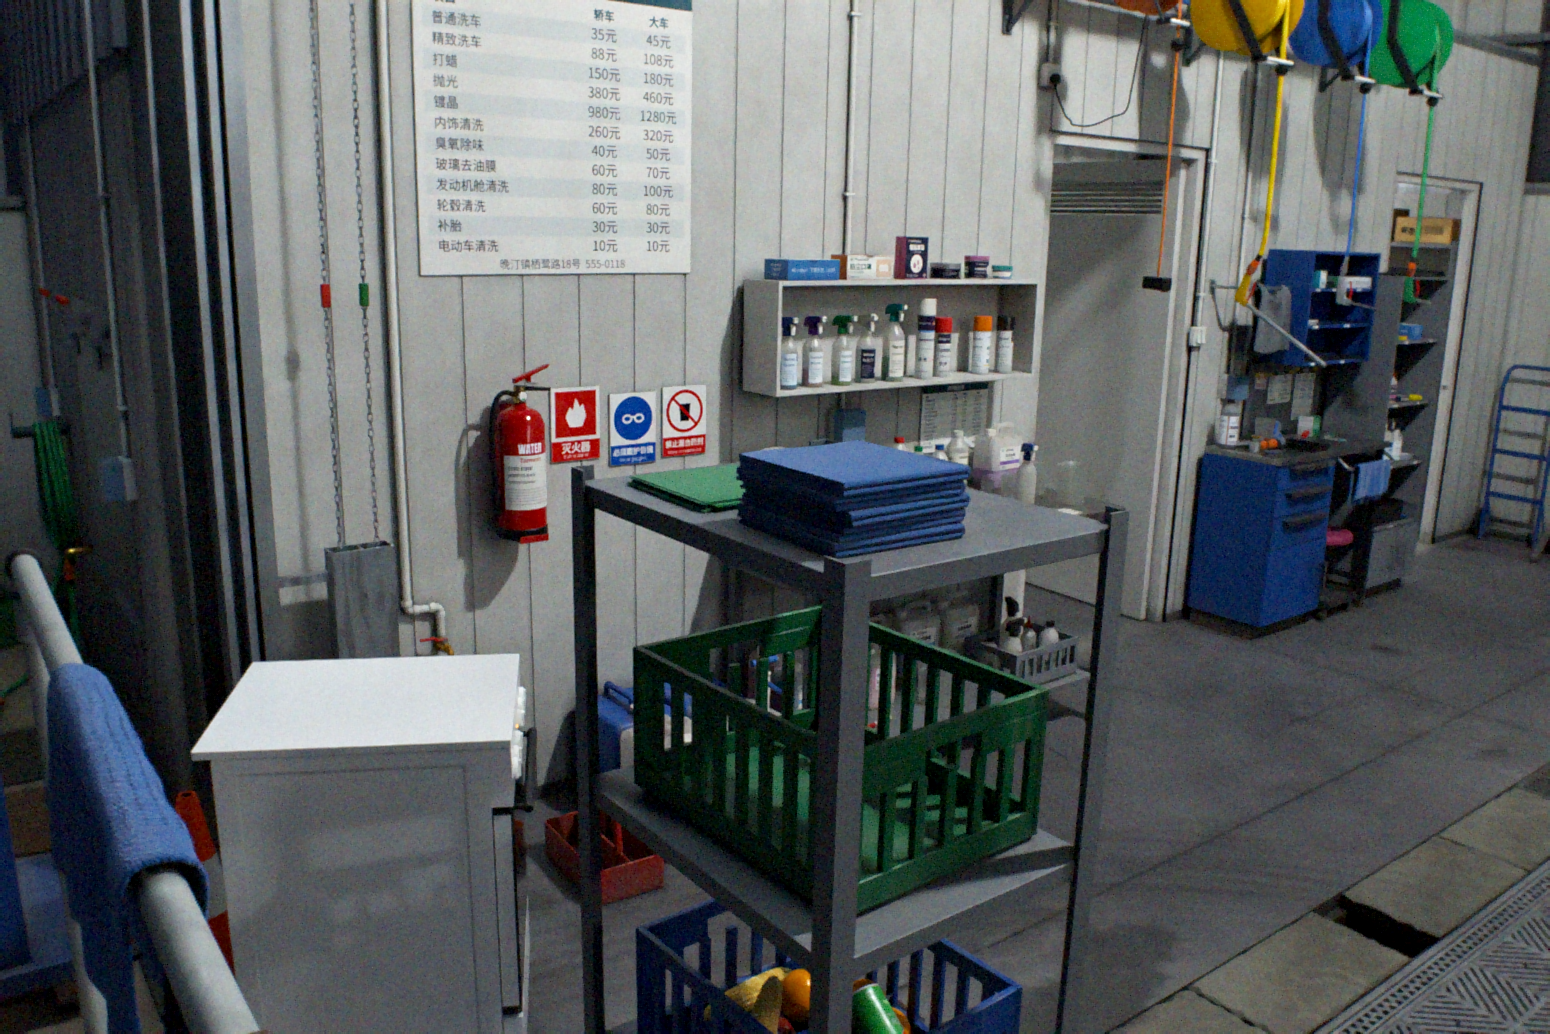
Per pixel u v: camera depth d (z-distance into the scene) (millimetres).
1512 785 4160
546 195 3547
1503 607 6261
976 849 1568
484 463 3611
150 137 2801
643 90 3663
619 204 3695
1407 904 3393
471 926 2443
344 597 3215
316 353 3251
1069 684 4544
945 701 4336
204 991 499
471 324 3499
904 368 4501
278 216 3119
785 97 3984
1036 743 1604
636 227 3746
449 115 3326
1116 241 5771
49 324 4884
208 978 507
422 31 3233
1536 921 3305
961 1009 1796
